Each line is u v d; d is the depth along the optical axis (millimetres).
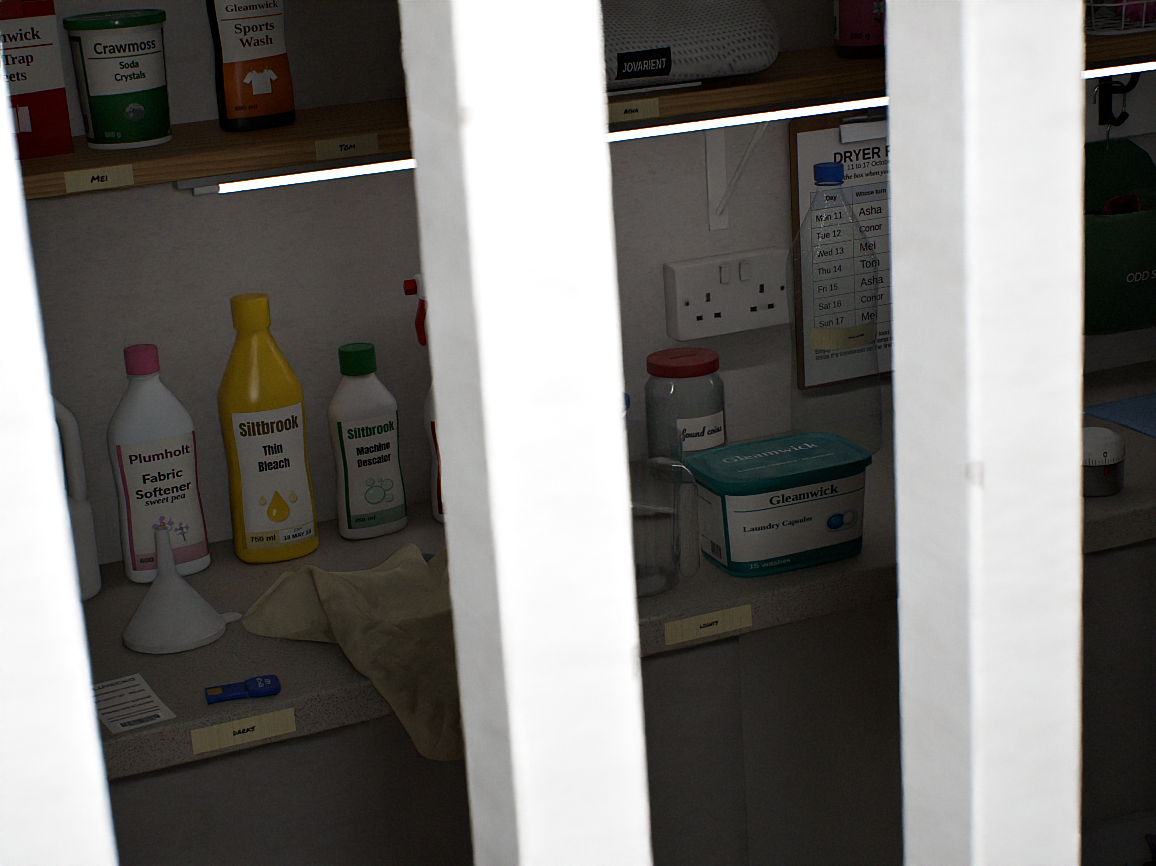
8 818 286
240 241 2158
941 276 335
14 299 269
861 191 2425
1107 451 2156
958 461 340
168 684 1858
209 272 2153
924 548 354
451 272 304
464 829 2431
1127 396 2515
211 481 2208
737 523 1997
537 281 298
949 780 360
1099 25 2372
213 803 2297
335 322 2220
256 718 1800
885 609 2151
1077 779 361
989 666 347
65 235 2086
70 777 288
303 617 1963
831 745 2316
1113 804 2822
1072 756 359
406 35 304
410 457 2292
